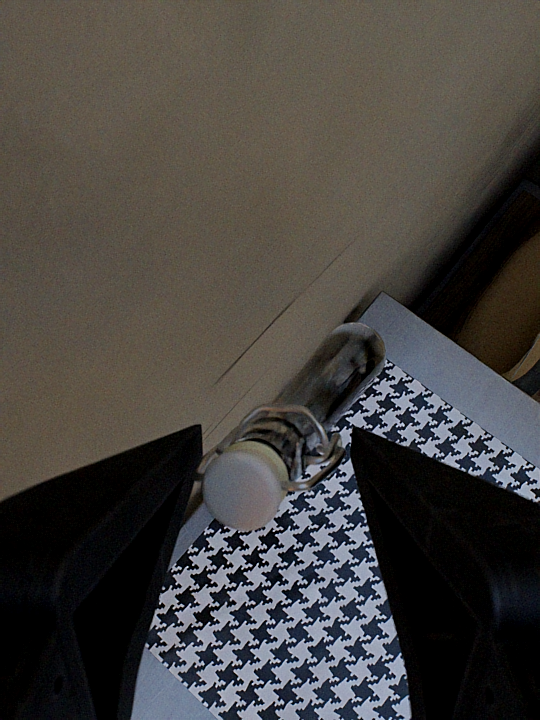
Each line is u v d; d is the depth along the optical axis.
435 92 0.316
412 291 1.060
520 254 0.968
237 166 0.183
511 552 0.071
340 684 0.465
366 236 0.414
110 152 0.129
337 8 0.170
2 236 0.119
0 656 0.065
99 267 0.156
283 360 0.462
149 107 0.130
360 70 0.213
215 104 0.151
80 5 0.098
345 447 0.531
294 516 0.511
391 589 0.111
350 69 0.205
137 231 0.160
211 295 0.238
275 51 0.158
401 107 0.284
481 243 1.460
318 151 0.232
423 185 0.467
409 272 0.806
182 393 0.294
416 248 0.696
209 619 0.483
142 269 0.176
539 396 1.321
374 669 0.468
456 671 0.094
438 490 0.094
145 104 0.128
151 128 0.136
